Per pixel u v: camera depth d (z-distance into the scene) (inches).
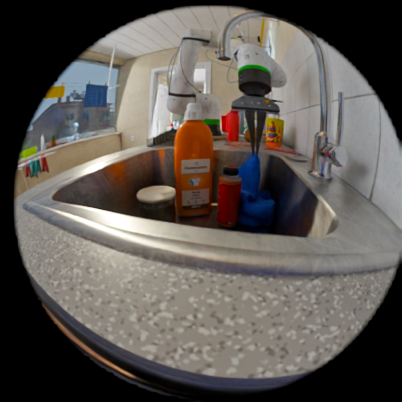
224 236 4.71
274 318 2.50
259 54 15.15
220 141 30.81
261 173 20.62
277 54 35.07
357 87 7.33
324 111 9.43
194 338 2.18
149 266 3.66
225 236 4.71
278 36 28.58
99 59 67.66
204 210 19.87
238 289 3.20
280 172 17.65
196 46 23.58
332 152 8.44
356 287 2.70
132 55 84.35
